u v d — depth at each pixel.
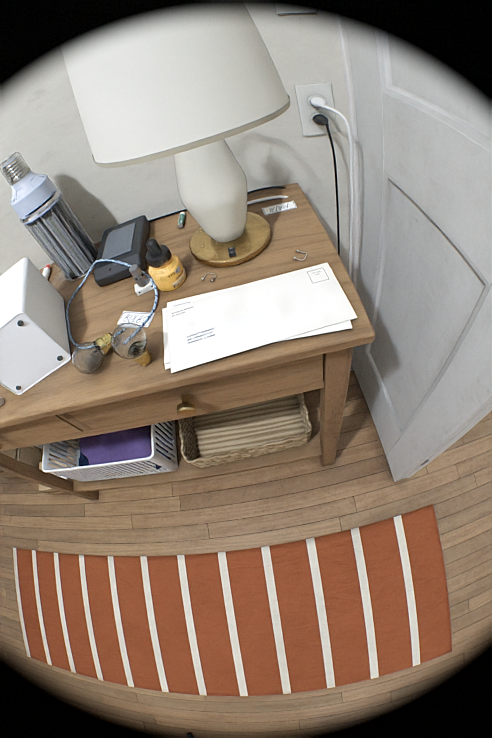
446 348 0.496
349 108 0.440
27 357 0.434
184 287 0.493
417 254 0.493
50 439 0.613
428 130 0.287
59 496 1.246
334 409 0.632
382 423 0.993
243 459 0.991
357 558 0.904
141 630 0.908
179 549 1.051
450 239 0.367
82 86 0.208
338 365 0.481
